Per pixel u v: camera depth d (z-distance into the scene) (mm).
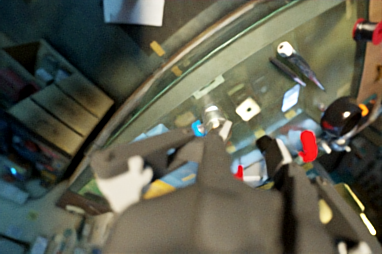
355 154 1999
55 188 682
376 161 1616
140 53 882
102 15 651
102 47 797
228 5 709
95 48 790
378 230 1629
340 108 215
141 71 977
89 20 649
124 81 1010
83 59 821
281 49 157
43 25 564
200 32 830
